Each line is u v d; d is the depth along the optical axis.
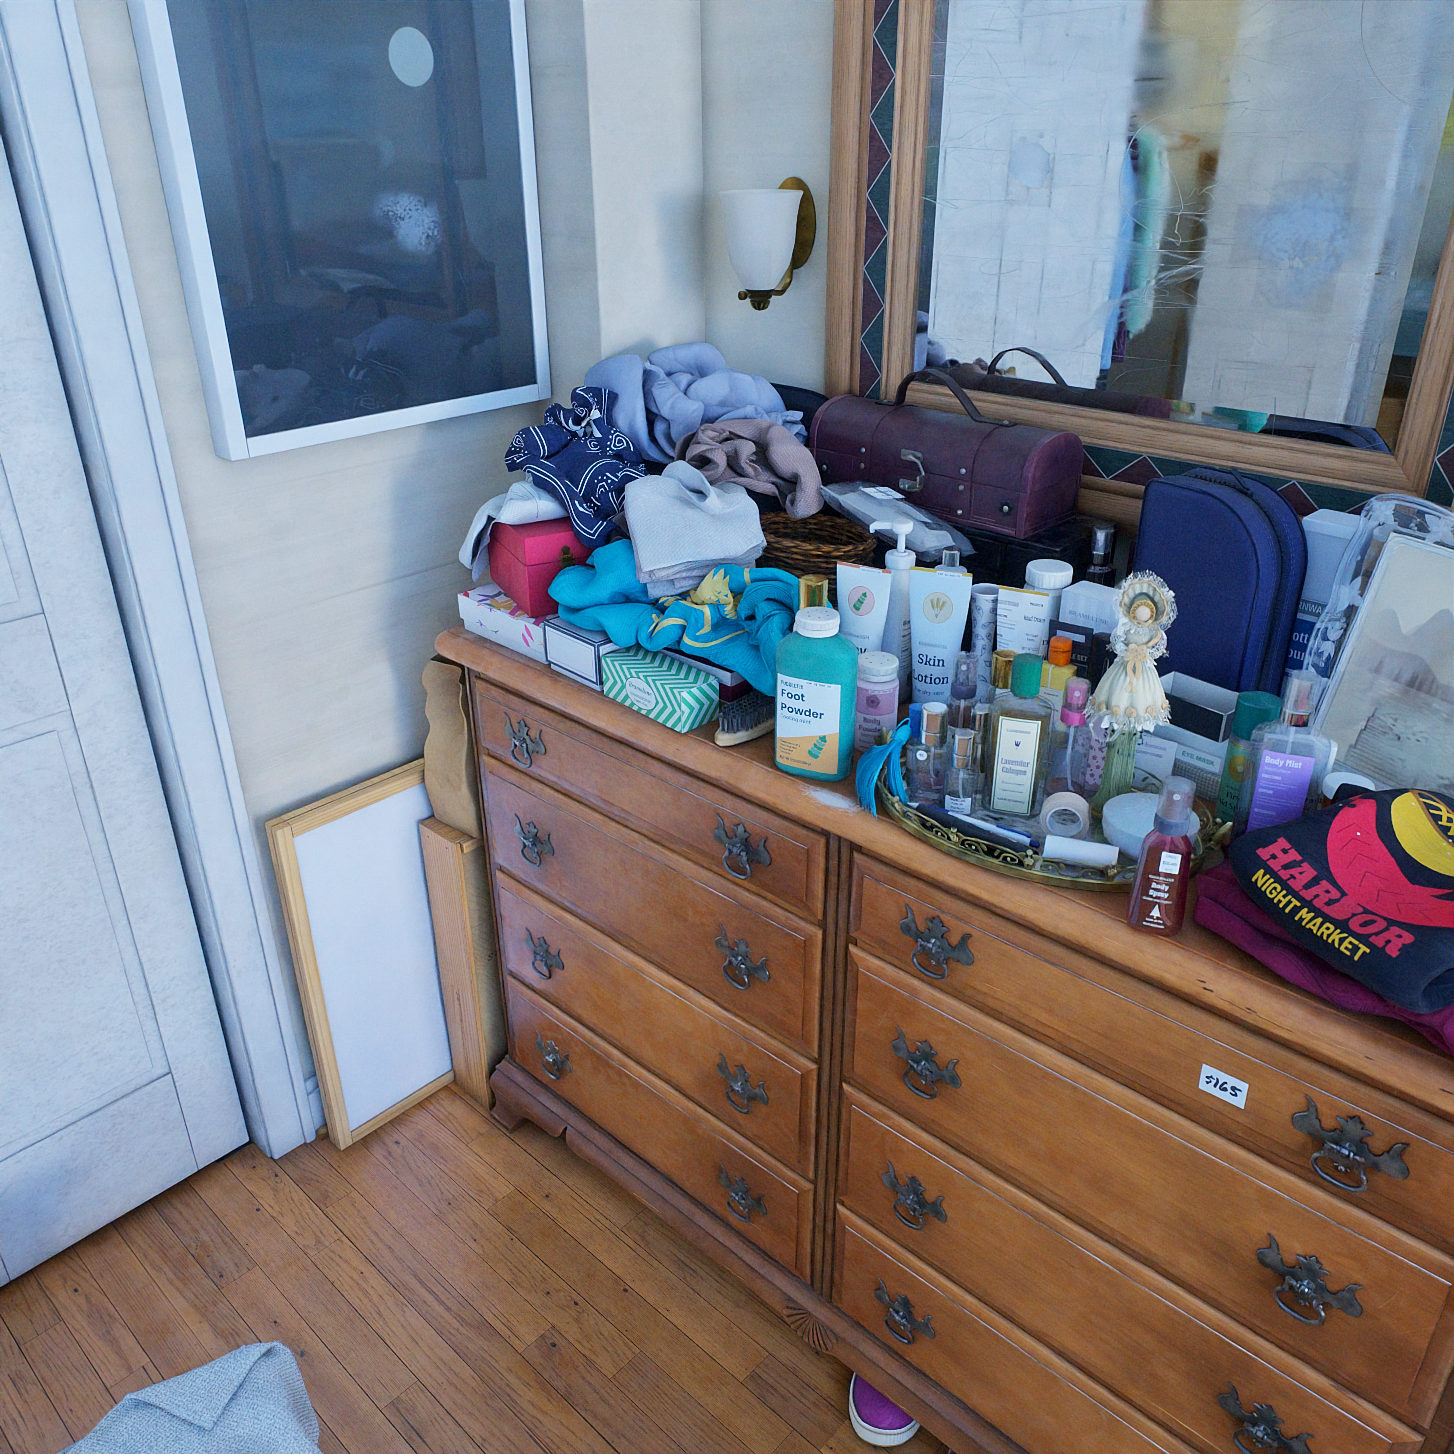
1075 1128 1.136
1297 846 0.947
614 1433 1.511
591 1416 1.531
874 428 1.475
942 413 1.463
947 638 1.280
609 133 1.614
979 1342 1.342
